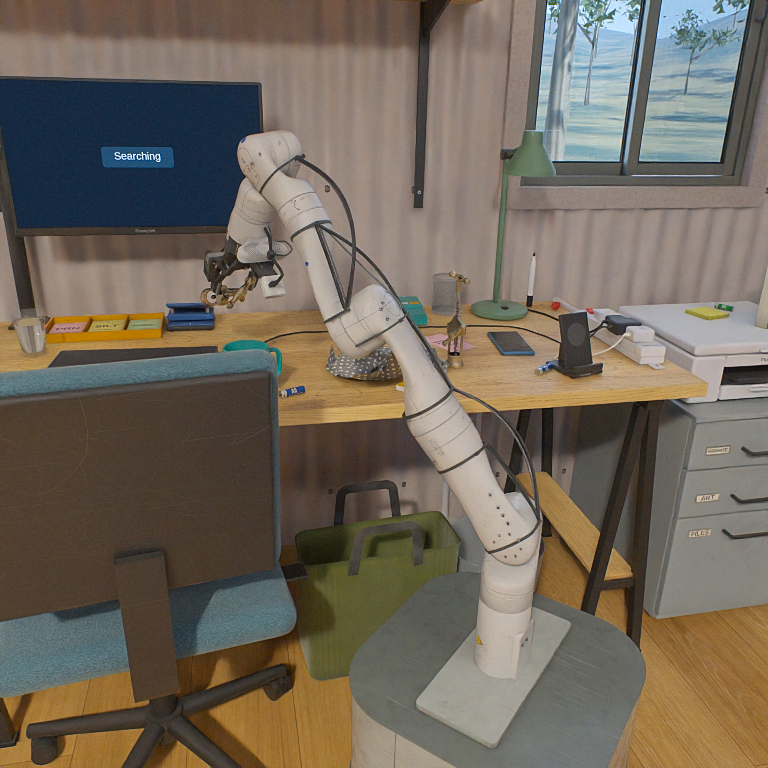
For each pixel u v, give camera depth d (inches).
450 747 44.05
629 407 73.92
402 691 48.20
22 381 32.79
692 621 72.92
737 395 66.06
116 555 37.48
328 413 49.79
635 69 75.06
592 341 65.18
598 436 80.73
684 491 65.89
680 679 65.42
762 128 77.31
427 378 43.11
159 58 63.58
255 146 42.96
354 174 70.84
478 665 49.77
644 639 70.29
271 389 36.59
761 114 76.98
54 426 33.26
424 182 72.15
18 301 65.46
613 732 45.34
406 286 76.16
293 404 50.15
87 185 59.53
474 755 43.53
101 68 62.65
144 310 71.16
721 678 65.63
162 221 61.81
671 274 81.88
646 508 62.00
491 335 65.10
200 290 71.37
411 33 66.79
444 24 67.26
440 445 43.48
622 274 80.71
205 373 35.40
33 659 41.13
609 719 46.30
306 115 67.48
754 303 77.85
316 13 64.50
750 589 72.55
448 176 72.69
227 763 51.54
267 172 43.20
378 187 71.46
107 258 68.67
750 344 64.50
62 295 69.13
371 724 46.74
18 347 60.61
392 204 72.49
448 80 69.41
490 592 46.93
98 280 68.97
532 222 76.02
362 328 42.37
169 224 62.02
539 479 81.64
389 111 69.33
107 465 35.05
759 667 67.02
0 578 35.76
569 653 51.87
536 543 44.49
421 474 84.93
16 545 35.27
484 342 64.31
